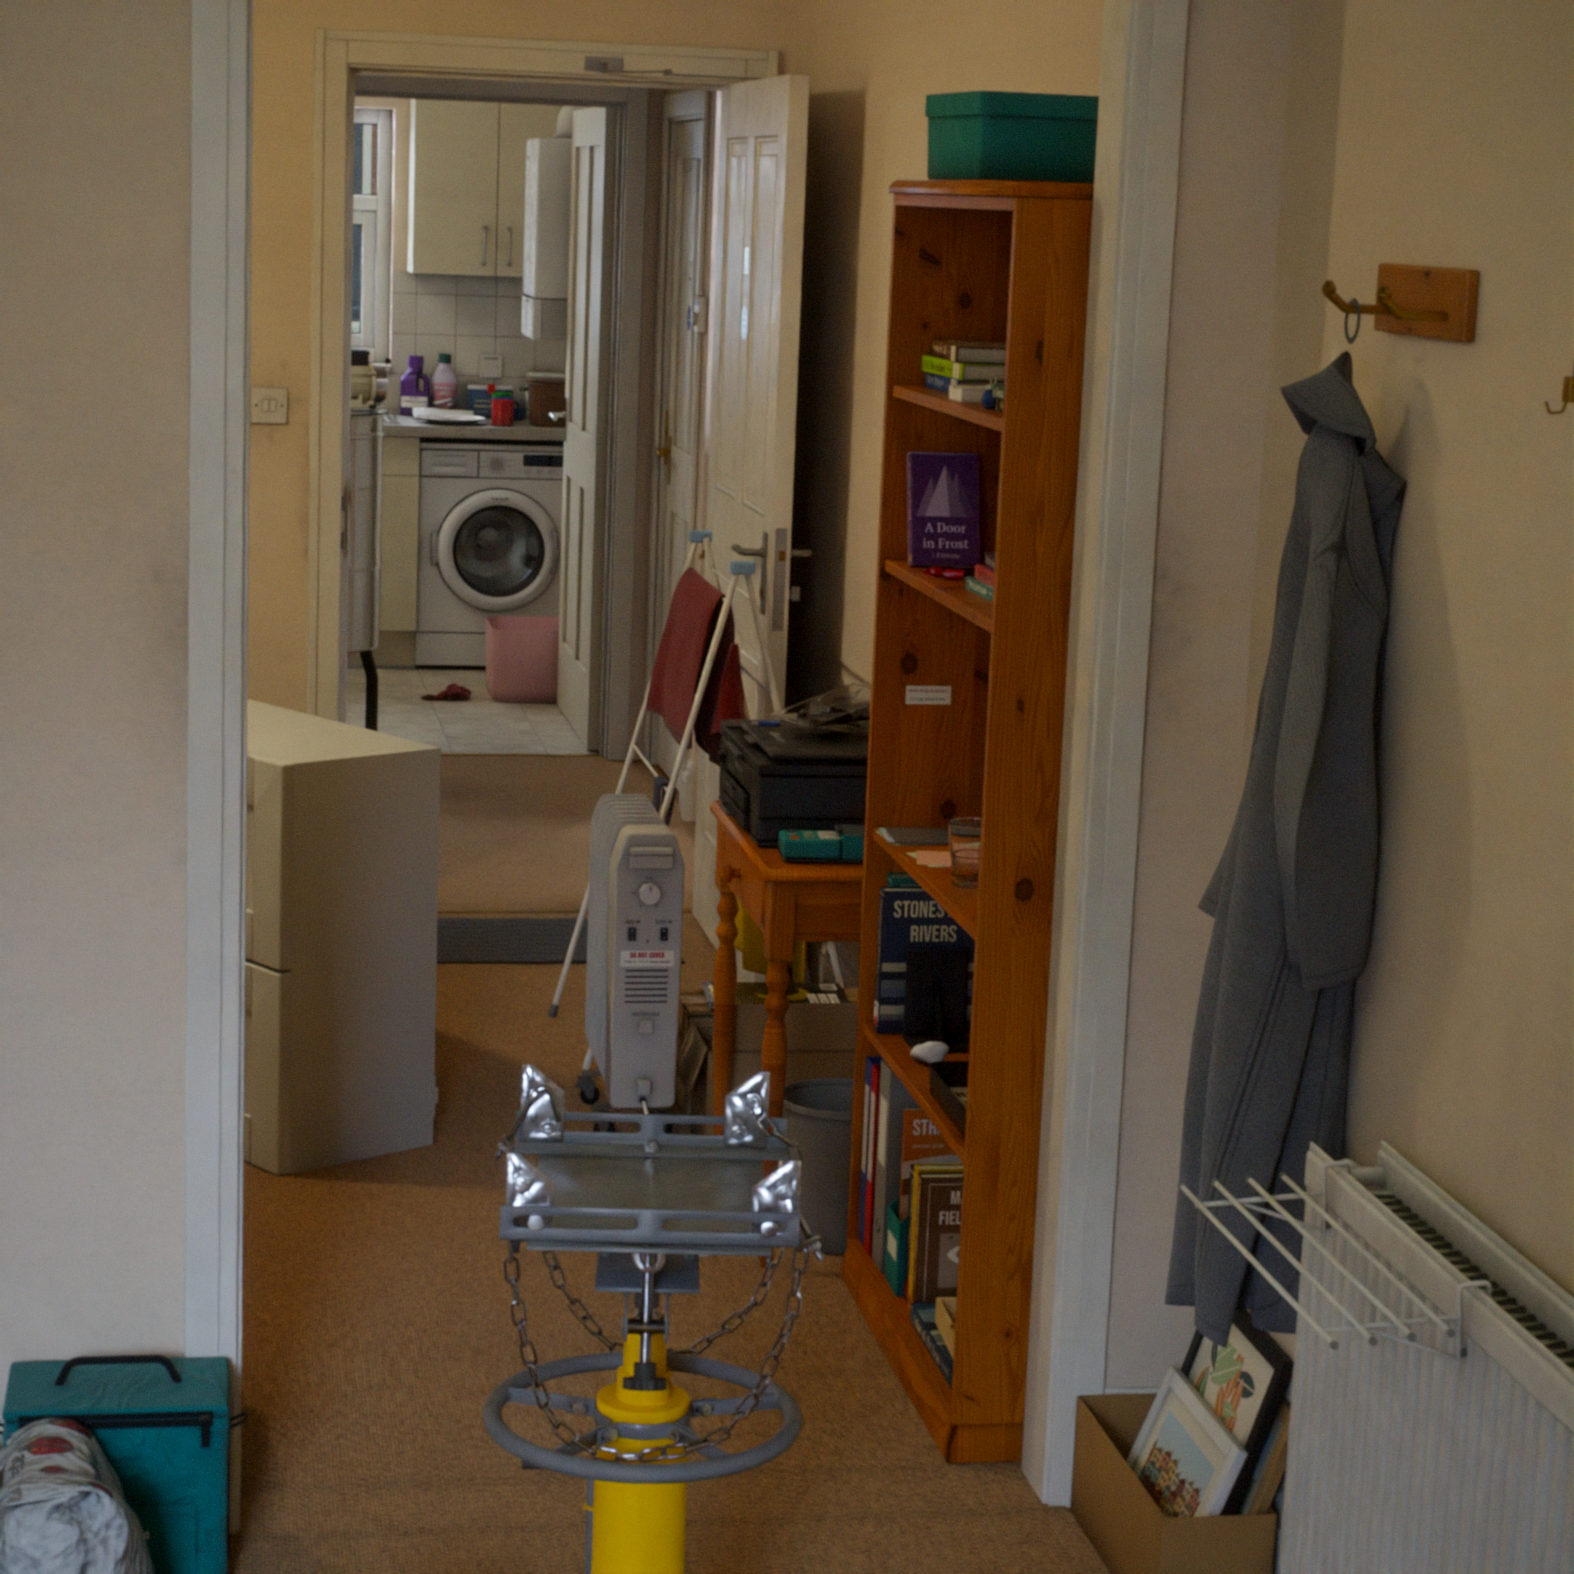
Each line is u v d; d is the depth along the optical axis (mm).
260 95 7454
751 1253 3191
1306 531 3771
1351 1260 3520
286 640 7703
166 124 3919
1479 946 3511
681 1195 3362
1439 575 3632
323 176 7500
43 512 3981
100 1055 4122
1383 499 3740
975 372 4846
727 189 7557
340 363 7588
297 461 7628
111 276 3942
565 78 7616
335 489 7642
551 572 11806
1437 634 3637
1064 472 4356
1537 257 3370
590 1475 3248
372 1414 4701
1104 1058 4348
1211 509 4246
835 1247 5487
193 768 4057
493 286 12167
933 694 5193
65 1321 4180
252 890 5776
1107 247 4190
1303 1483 3671
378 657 11848
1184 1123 3962
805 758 5389
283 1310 5116
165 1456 4025
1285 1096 3833
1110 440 4194
